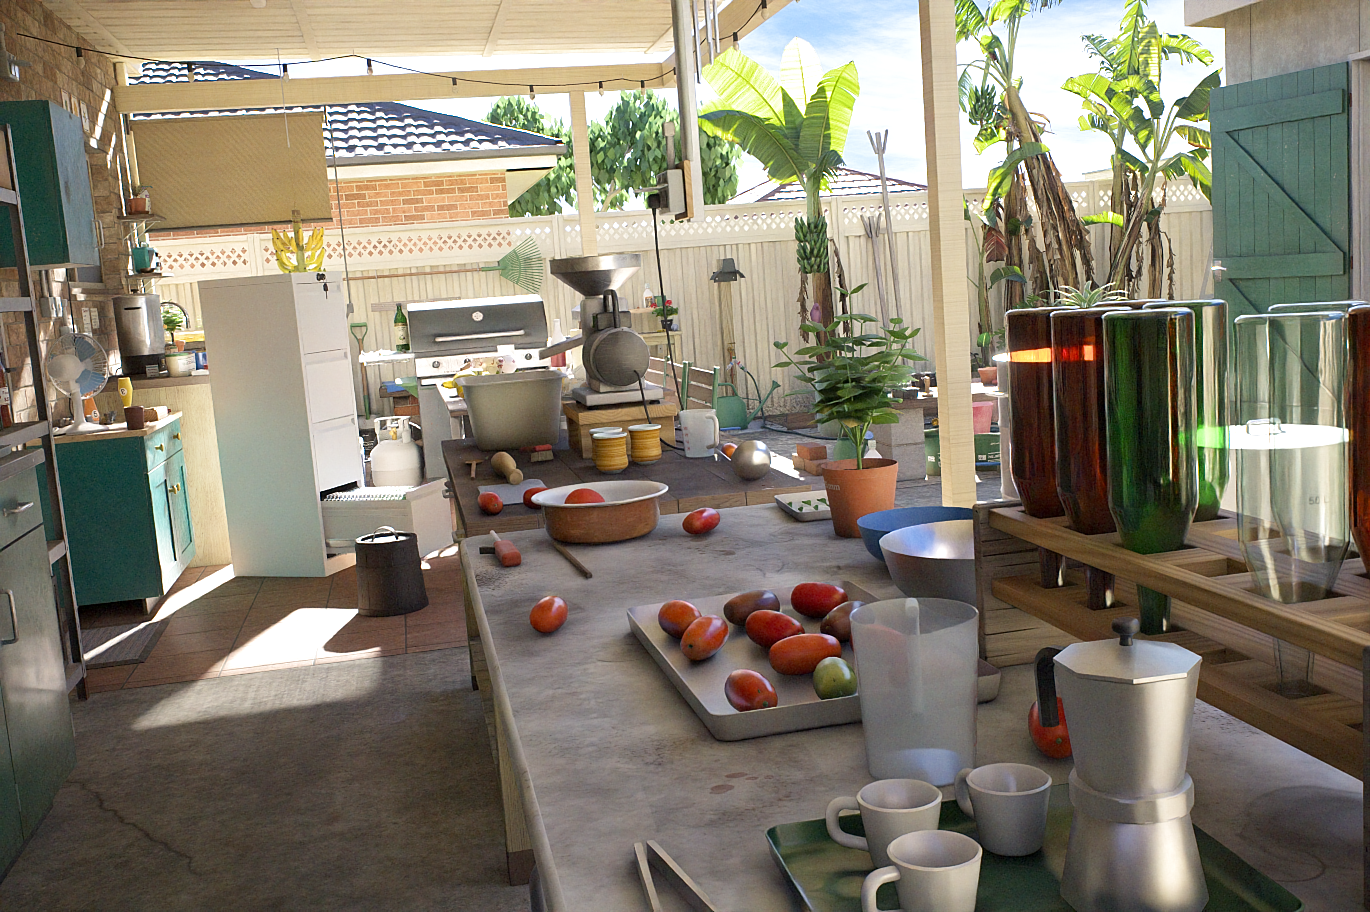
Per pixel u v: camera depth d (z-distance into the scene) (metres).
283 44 7.675
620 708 1.404
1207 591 1.033
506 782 2.698
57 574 5.342
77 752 3.777
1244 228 7.700
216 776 3.500
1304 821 1.016
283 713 3.995
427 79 8.186
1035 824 0.976
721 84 10.737
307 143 8.172
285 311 5.768
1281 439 3.279
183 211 8.072
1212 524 1.262
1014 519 1.357
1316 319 7.327
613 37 8.024
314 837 3.054
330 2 6.652
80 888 2.874
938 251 4.491
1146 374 3.993
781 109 10.728
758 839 1.057
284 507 5.926
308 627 5.027
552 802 1.163
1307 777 1.097
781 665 1.446
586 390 3.522
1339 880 0.921
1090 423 4.007
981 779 1.017
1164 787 0.868
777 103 10.717
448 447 3.863
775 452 9.475
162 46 7.542
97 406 6.190
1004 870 0.968
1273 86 7.397
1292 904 0.859
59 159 5.210
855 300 11.544
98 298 6.754
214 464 6.327
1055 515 1.410
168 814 3.260
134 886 2.864
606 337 3.352
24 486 3.156
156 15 6.734
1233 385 7.917
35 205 5.166
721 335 11.258
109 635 5.085
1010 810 0.969
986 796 0.975
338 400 6.034
